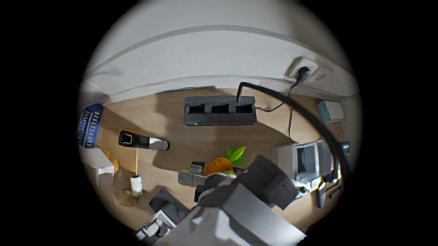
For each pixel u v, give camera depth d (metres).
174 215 0.179
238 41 0.153
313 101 0.360
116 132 0.302
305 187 0.159
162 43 0.140
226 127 0.318
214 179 0.136
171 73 0.235
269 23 0.128
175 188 0.250
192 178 0.155
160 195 0.229
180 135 0.309
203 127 0.318
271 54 0.174
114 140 0.289
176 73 0.239
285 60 0.182
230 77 0.311
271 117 0.329
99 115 0.323
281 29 0.134
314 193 0.218
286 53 0.161
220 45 0.165
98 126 0.314
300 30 0.119
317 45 0.136
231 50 0.178
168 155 0.286
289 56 0.167
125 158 0.267
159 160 0.279
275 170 0.061
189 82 0.321
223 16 0.126
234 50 0.177
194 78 0.311
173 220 0.161
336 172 0.193
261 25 0.137
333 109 0.281
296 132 0.309
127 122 0.323
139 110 0.341
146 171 0.262
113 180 0.230
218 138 0.306
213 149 0.295
